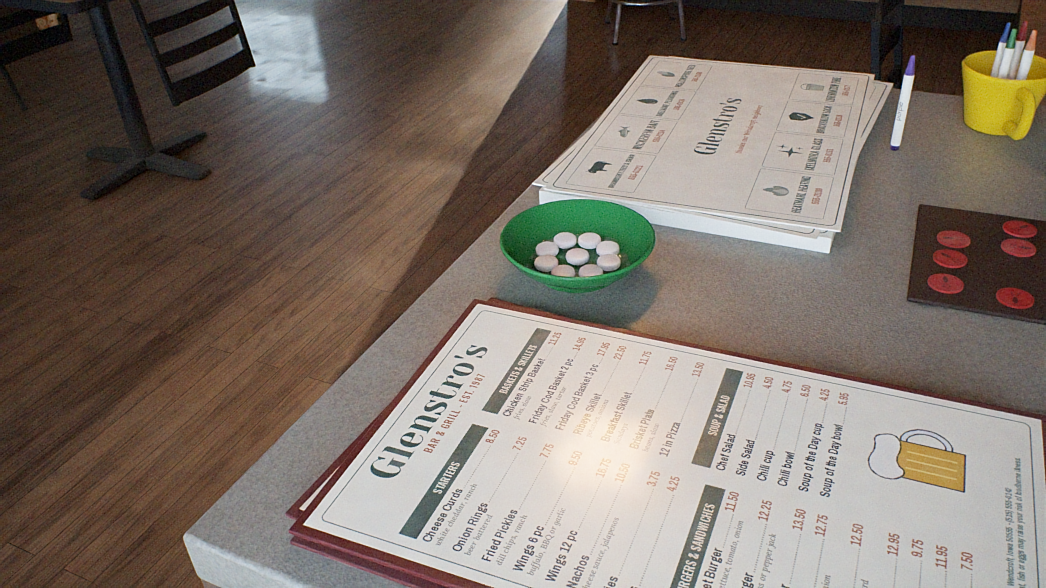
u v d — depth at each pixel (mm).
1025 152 834
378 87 3930
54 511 1935
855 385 540
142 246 2873
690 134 863
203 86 2913
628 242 709
